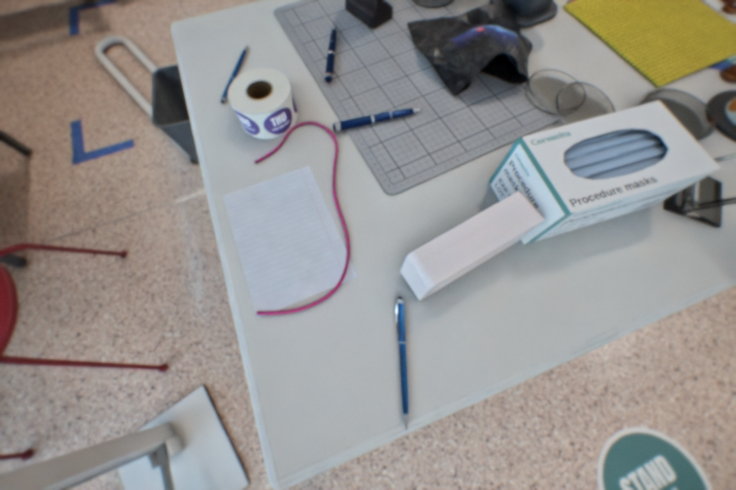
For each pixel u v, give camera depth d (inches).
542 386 38.53
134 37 65.52
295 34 21.09
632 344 40.28
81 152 53.82
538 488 34.55
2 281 26.56
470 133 17.55
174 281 44.52
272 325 13.69
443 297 14.05
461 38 18.03
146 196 50.16
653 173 12.56
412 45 20.48
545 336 13.33
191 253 46.17
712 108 17.84
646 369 39.10
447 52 18.29
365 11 20.61
